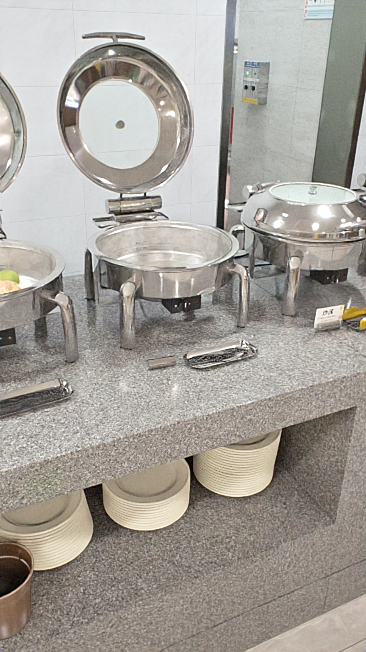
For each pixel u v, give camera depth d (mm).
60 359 1450
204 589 1519
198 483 1798
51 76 2571
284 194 1770
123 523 1599
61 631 1350
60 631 1350
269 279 1956
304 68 3741
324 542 1681
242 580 1579
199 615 1558
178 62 2793
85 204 2886
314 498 1736
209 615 1579
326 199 1724
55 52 2538
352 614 1859
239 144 4599
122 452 1193
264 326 1638
